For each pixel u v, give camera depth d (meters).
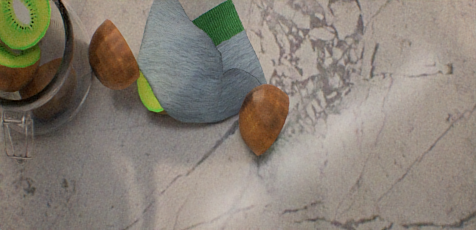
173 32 0.675
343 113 0.697
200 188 0.680
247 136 0.648
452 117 0.699
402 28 0.715
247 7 0.716
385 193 0.683
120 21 0.710
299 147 0.690
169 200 0.677
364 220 0.678
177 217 0.674
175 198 0.678
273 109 0.639
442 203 0.682
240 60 0.702
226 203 0.678
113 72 0.637
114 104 0.693
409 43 0.712
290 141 0.691
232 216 0.676
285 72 0.704
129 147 0.686
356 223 0.677
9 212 0.671
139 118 0.691
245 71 0.691
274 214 0.677
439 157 0.691
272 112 0.637
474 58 0.711
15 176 0.678
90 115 0.691
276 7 0.716
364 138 0.693
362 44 0.711
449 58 0.710
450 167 0.689
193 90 0.656
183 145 0.687
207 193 0.679
